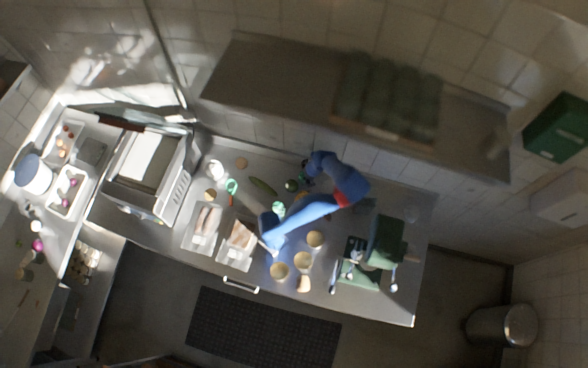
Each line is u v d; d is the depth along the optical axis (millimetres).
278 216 1304
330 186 1670
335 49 963
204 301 2265
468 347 2129
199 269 2363
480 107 939
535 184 1231
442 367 2077
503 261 2265
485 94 912
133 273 2326
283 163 1758
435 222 1966
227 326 2200
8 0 1028
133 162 1492
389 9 767
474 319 2096
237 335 2177
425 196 1643
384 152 1431
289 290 1500
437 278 2357
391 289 1209
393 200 1686
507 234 1795
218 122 1614
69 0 969
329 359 2120
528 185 1262
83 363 1817
